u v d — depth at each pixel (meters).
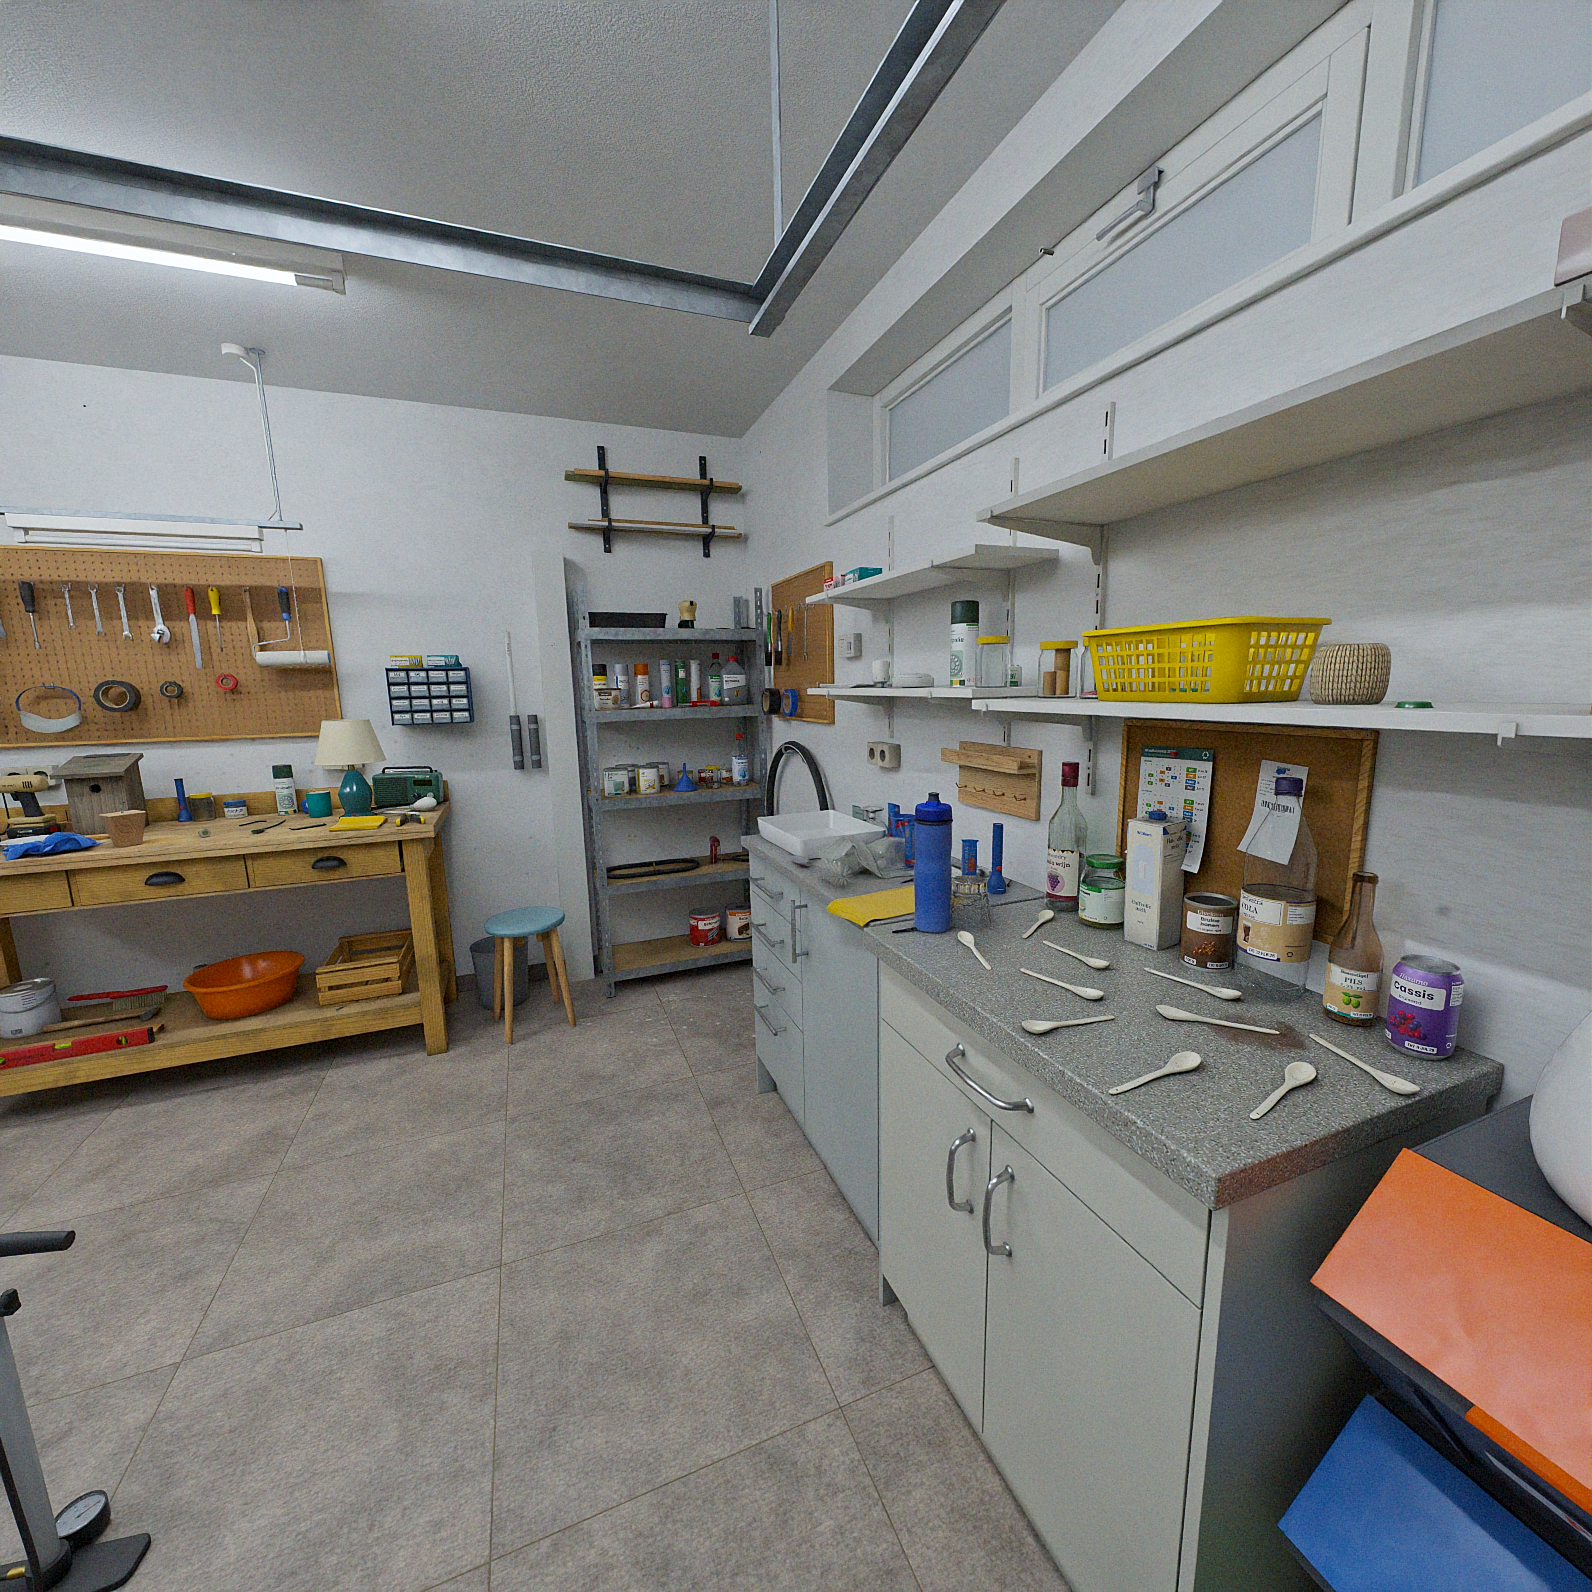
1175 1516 0.772
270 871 2.357
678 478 3.066
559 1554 1.114
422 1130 2.193
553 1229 1.782
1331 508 0.960
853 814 2.283
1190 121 1.267
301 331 2.228
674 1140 2.120
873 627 2.219
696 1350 1.450
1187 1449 0.750
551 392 2.728
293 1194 1.925
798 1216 1.808
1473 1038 0.860
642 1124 2.201
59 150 0.820
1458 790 0.854
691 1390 1.368
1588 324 0.560
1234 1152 0.686
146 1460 1.263
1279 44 1.115
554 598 2.998
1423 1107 0.775
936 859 1.270
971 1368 1.150
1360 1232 0.669
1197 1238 0.715
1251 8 1.054
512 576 3.014
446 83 1.328
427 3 1.172
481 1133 2.172
